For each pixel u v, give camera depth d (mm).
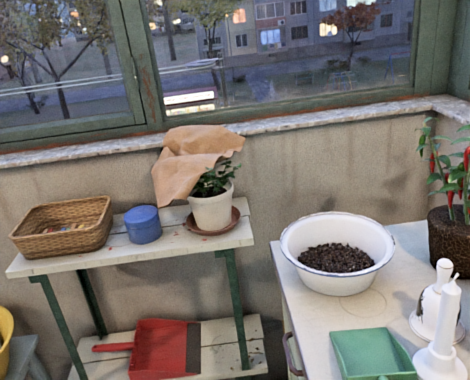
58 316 1001
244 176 1116
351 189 1154
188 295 1286
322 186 1144
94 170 1081
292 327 688
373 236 786
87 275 1204
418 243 835
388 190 1163
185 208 1104
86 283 1216
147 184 1108
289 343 945
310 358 612
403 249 824
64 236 927
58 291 1248
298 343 640
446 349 532
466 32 974
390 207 1189
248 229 967
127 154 1067
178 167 922
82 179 1090
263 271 1262
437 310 594
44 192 1100
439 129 1070
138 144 1026
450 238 688
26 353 1175
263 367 1125
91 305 1251
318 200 1163
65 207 1075
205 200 914
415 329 631
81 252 958
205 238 955
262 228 1193
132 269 1229
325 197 1160
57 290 1246
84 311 1288
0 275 1209
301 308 709
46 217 1081
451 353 542
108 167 1080
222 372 1127
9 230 1144
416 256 798
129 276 1239
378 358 595
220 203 932
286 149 1088
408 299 697
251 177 1118
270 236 1207
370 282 722
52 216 1082
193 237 966
